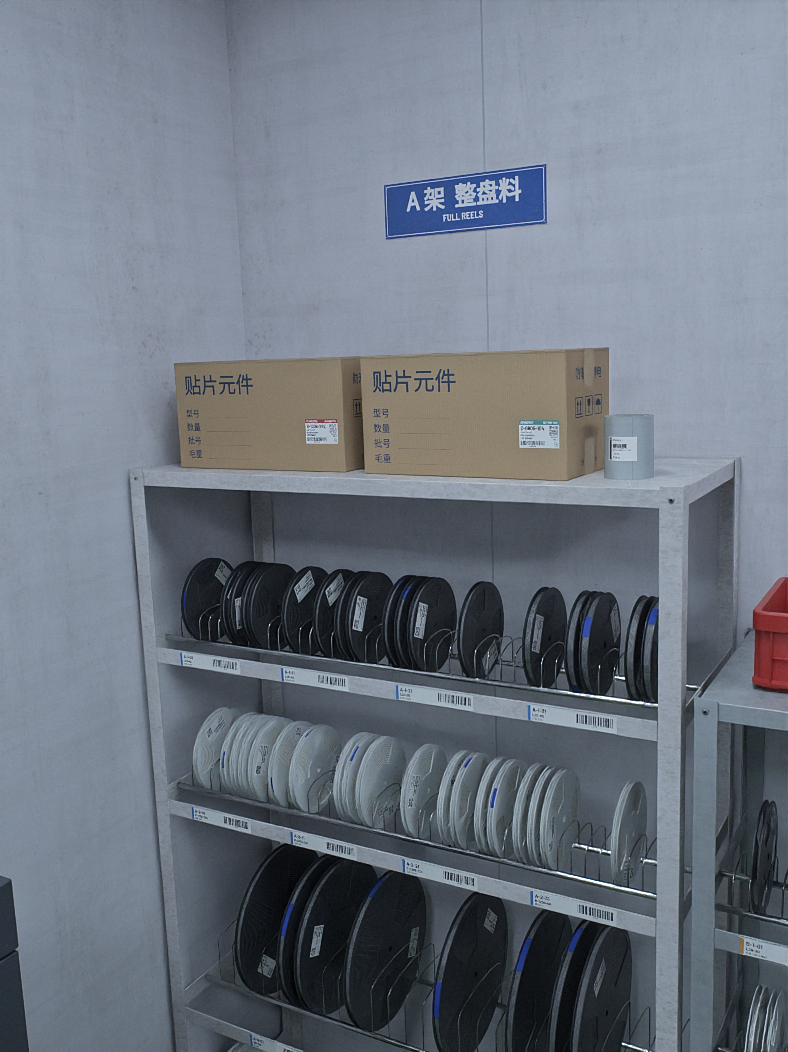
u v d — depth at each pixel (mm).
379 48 2065
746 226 1775
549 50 1895
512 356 1638
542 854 1740
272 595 2019
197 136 2176
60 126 1853
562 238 1941
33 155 1804
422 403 1740
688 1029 2080
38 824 1892
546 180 1937
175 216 2130
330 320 2229
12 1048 1173
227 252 2283
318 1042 2601
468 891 2295
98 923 2039
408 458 1773
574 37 1868
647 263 1870
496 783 1800
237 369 1933
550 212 1945
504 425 1665
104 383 1979
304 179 2203
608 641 1722
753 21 1717
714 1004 2033
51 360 1863
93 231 1935
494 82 1957
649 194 1848
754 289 1785
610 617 1724
